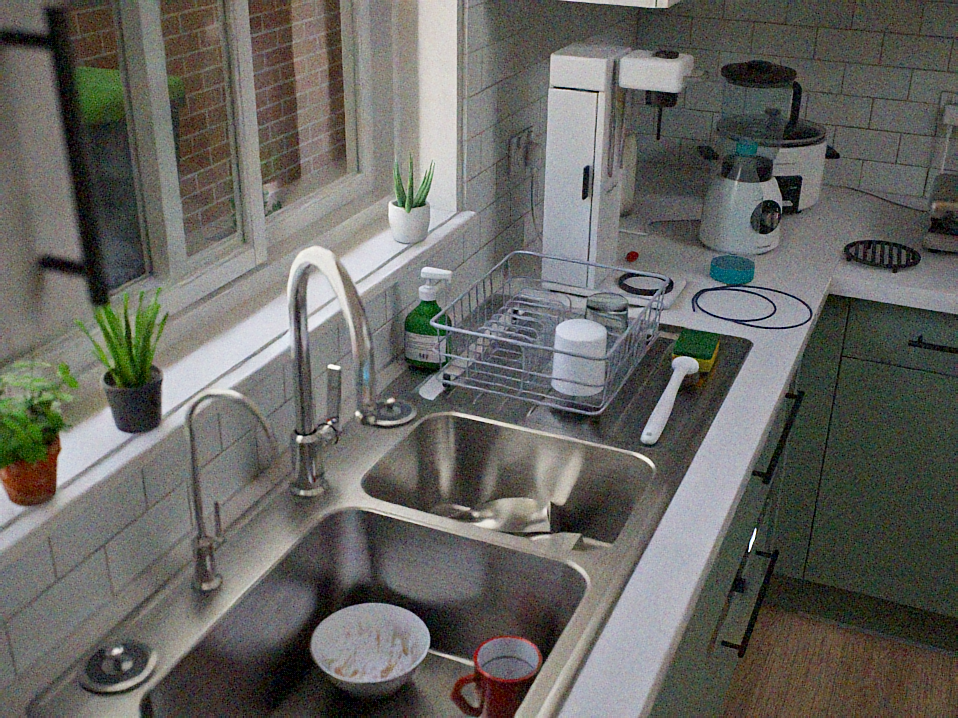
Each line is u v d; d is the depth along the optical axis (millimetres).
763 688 2493
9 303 641
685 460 1593
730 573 1940
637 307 2090
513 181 2231
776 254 2349
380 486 1597
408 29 1919
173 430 1322
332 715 1406
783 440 1937
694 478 1558
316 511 1469
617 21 2654
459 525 1445
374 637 1500
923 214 2595
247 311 1619
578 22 2405
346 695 1438
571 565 1377
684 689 1687
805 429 2445
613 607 1301
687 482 1549
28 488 1150
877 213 2597
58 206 662
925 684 2511
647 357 1909
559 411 1734
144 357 1284
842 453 2433
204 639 1251
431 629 1507
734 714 2420
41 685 1177
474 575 1446
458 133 1969
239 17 1529
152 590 1321
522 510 1617
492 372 1851
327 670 1384
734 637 2199
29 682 1181
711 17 2733
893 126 2667
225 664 1297
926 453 2356
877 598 2616
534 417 1716
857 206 2641
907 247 2345
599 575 1354
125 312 1278
